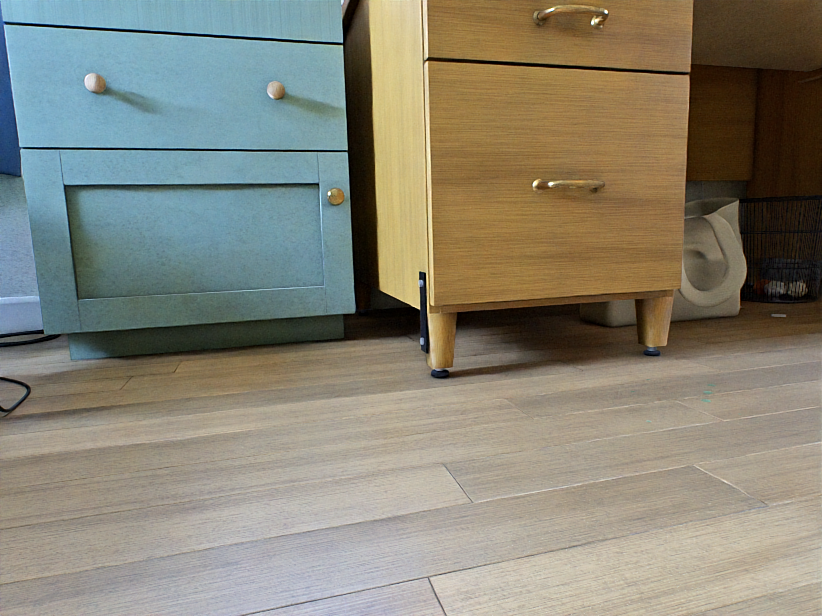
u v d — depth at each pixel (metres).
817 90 1.586
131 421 0.696
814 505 0.444
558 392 0.763
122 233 1.002
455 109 0.768
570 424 0.639
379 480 0.511
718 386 0.769
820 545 0.389
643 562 0.376
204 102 1.003
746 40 1.276
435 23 0.744
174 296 1.033
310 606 0.341
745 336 1.092
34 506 0.480
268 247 1.075
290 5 1.022
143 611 0.342
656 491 0.475
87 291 0.998
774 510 0.438
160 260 1.025
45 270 0.969
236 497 0.486
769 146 1.746
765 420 0.634
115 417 0.712
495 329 1.244
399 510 0.455
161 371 0.947
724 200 1.315
